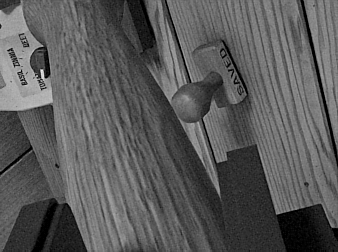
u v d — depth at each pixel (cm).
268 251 8.4
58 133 18.5
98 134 16.4
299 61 51.7
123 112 16.9
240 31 53.1
